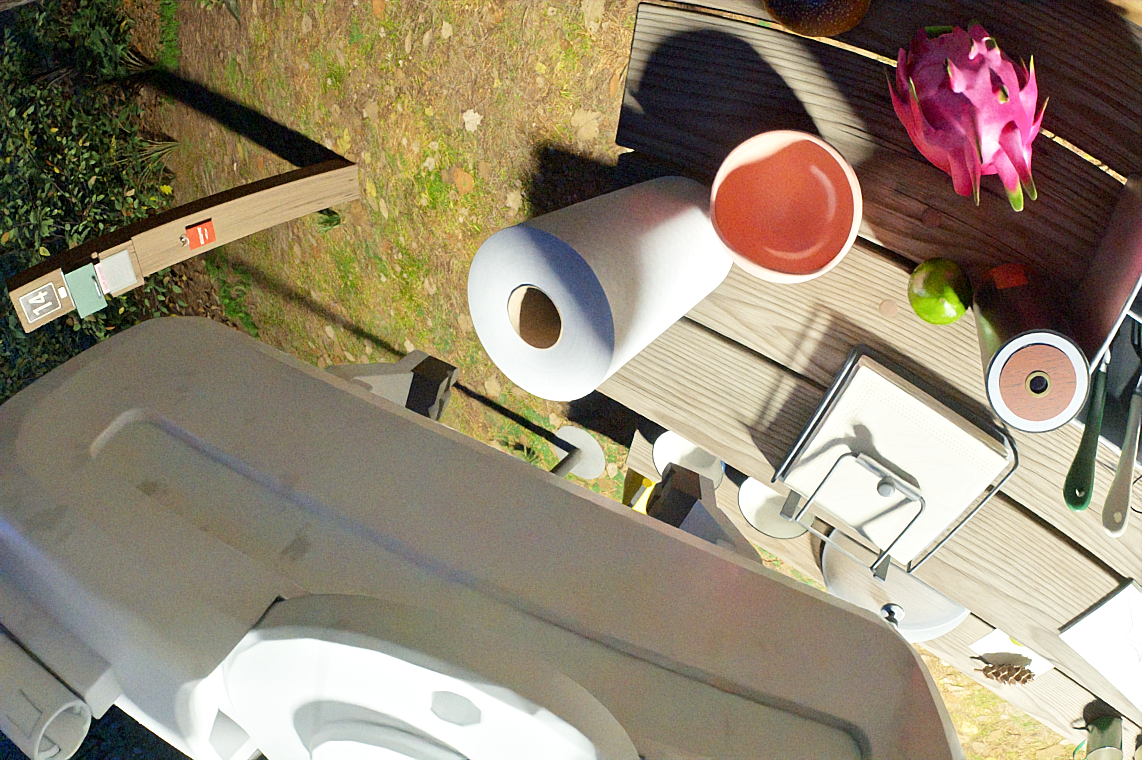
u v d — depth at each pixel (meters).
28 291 1.097
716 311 0.503
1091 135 0.215
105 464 0.071
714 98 0.394
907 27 0.268
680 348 0.552
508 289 0.351
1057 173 0.247
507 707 0.050
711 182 0.442
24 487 0.058
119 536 0.059
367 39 1.484
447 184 1.620
